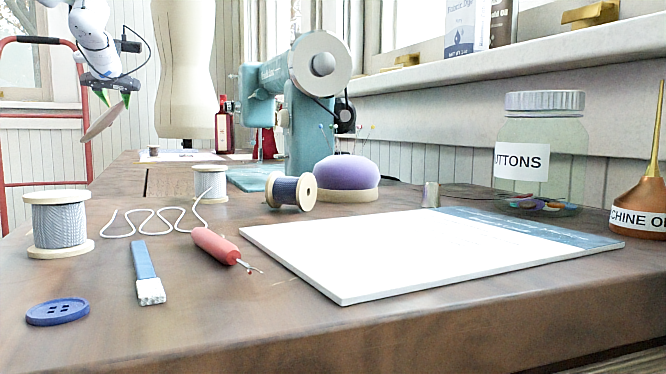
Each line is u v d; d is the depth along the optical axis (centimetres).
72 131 212.4
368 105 92.9
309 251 25.0
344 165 42.7
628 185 44.2
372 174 43.5
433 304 18.7
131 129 221.6
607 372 23.1
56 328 16.2
